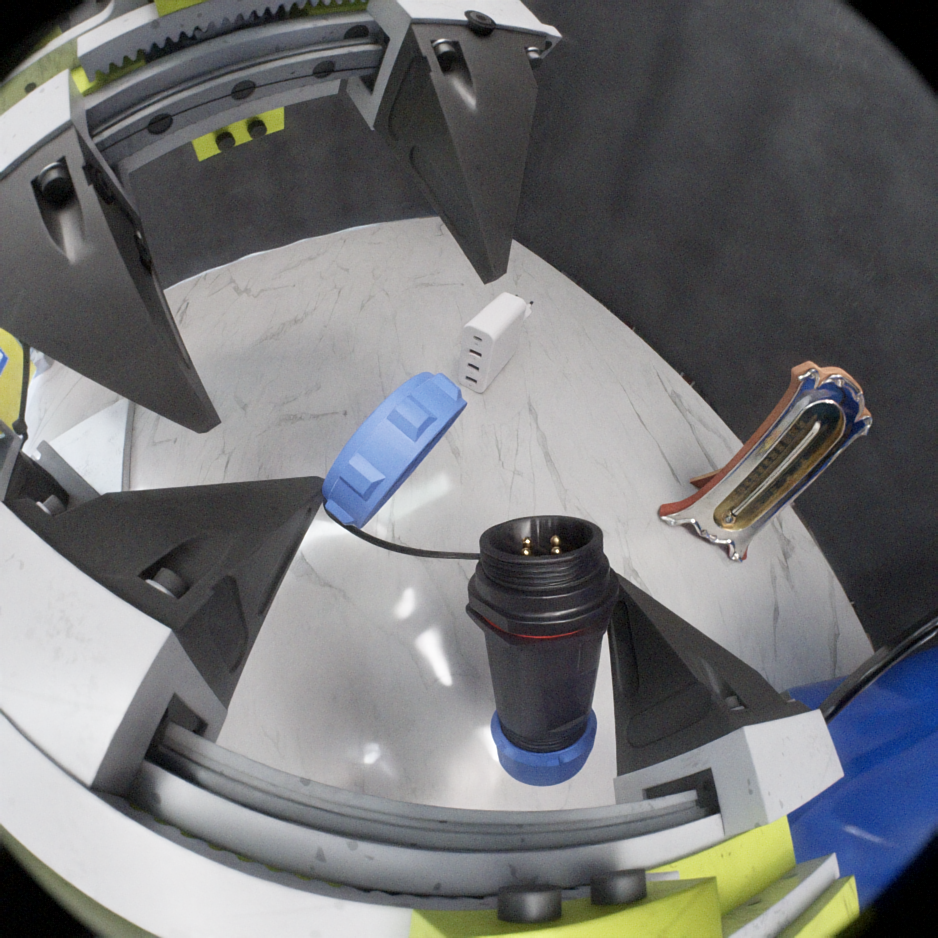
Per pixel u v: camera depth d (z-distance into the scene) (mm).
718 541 259
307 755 163
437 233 542
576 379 363
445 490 276
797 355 249
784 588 250
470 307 415
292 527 69
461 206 68
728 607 239
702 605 240
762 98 141
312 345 354
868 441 206
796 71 93
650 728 62
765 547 273
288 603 216
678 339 379
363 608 221
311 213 474
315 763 161
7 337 822
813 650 214
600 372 374
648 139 270
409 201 545
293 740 167
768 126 155
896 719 65
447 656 210
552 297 452
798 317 234
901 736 54
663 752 54
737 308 298
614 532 270
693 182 262
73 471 214
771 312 262
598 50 229
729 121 186
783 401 176
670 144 252
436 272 459
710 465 320
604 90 268
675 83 196
